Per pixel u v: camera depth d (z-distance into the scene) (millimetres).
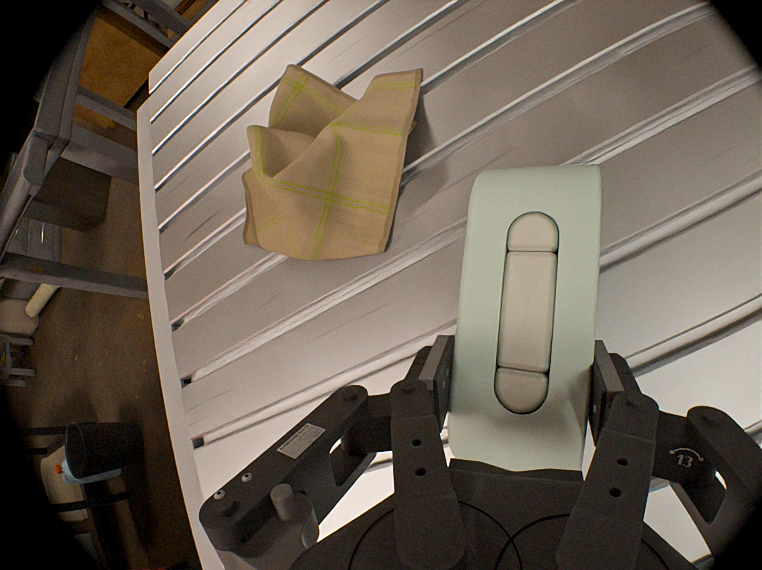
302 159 210
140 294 962
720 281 157
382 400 118
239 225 297
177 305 316
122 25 1646
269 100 309
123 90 1923
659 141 177
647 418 89
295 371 250
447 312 211
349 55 278
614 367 115
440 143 231
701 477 84
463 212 217
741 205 157
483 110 222
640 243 185
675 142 174
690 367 157
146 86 2016
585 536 55
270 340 265
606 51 196
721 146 164
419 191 232
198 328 299
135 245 1732
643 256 173
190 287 312
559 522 66
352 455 115
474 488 77
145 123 410
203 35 385
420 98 243
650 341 166
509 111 220
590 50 199
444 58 240
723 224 160
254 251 285
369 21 276
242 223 296
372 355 227
